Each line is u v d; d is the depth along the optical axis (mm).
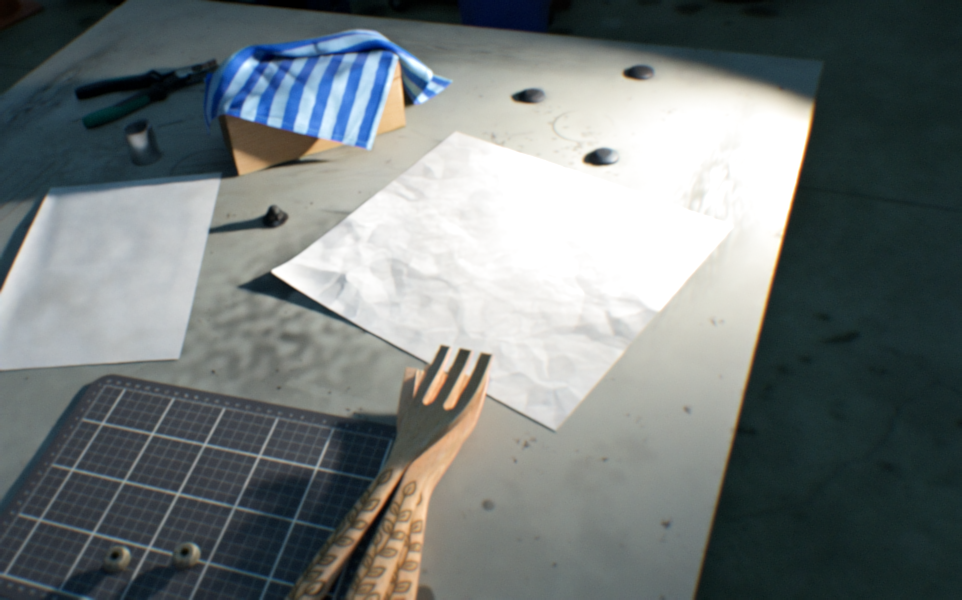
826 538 1615
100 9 3826
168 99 1253
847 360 1901
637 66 1127
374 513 675
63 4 3923
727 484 1724
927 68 2644
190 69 1272
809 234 2199
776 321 2008
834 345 1935
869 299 2017
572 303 847
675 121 1042
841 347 1929
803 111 1021
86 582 697
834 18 2925
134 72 1328
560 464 718
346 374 823
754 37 2909
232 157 1093
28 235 1051
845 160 2387
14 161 1188
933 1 2916
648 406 748
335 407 795
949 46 2713
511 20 2832
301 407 801
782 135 994
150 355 877
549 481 708
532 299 859
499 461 729
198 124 1191
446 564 668
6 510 760
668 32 3010
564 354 802
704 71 1111
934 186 2263
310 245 969
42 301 962
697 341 792
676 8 3123
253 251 975
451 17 3313
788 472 1725
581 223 930
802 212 2261
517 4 2798
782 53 2815
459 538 682
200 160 1125
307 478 740
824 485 1693
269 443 773
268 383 828
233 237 999
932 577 1536
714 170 965
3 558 724
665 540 657
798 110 1024
